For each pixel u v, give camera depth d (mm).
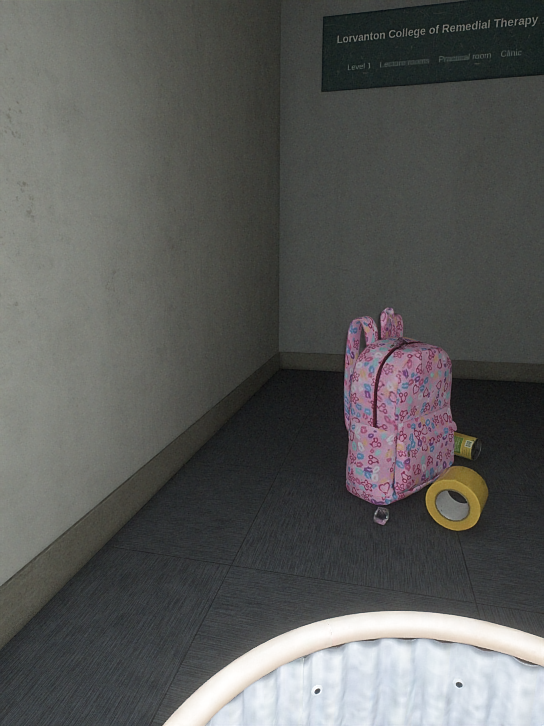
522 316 2576
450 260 2603
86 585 974
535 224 2475
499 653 344
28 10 813
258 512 1258
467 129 2460
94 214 1024
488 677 346
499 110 2411
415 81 2460
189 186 1503
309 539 1137
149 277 1277
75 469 1004
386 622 341
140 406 1265
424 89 2469
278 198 2721
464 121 2456
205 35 1567
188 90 1459
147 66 1211
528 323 2576
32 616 883
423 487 1386
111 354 1116
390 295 2713
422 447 1320
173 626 865
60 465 956
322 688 353
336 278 2764
